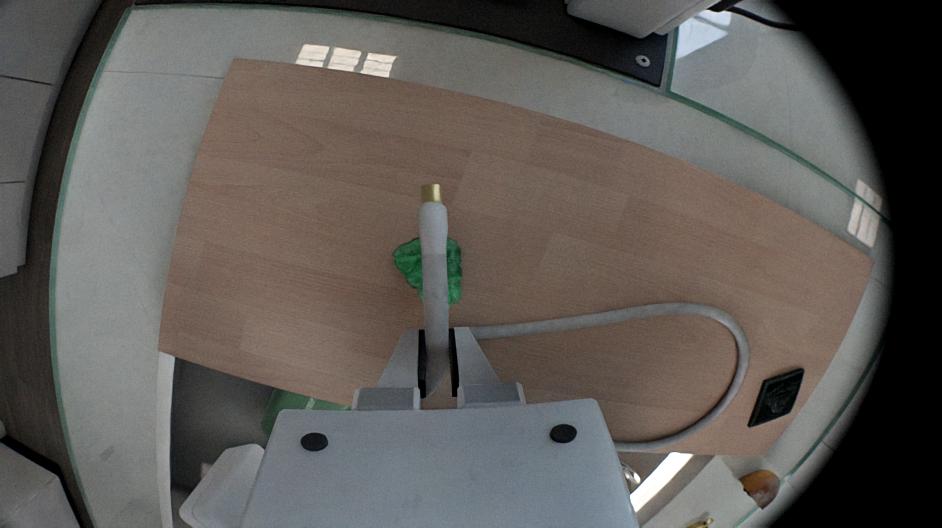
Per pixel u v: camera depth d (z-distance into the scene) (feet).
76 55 3.681
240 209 0.745
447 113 0.670
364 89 0.674
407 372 0.441
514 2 0.615
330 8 0.659
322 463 0.292
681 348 0.718
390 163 0.700
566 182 0.675
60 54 3.295
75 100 3.814
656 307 0.684
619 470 0.246
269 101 0.694
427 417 0.332
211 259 0.773
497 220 0.704
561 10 0.608
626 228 0.681
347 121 0.690
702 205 0.651
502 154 0.677
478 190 0.696
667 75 0.624
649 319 0.712
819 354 0.676
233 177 0.733
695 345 0.713
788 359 0.691
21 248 4.236
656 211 0.667
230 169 0.730
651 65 0.613
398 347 0.492
